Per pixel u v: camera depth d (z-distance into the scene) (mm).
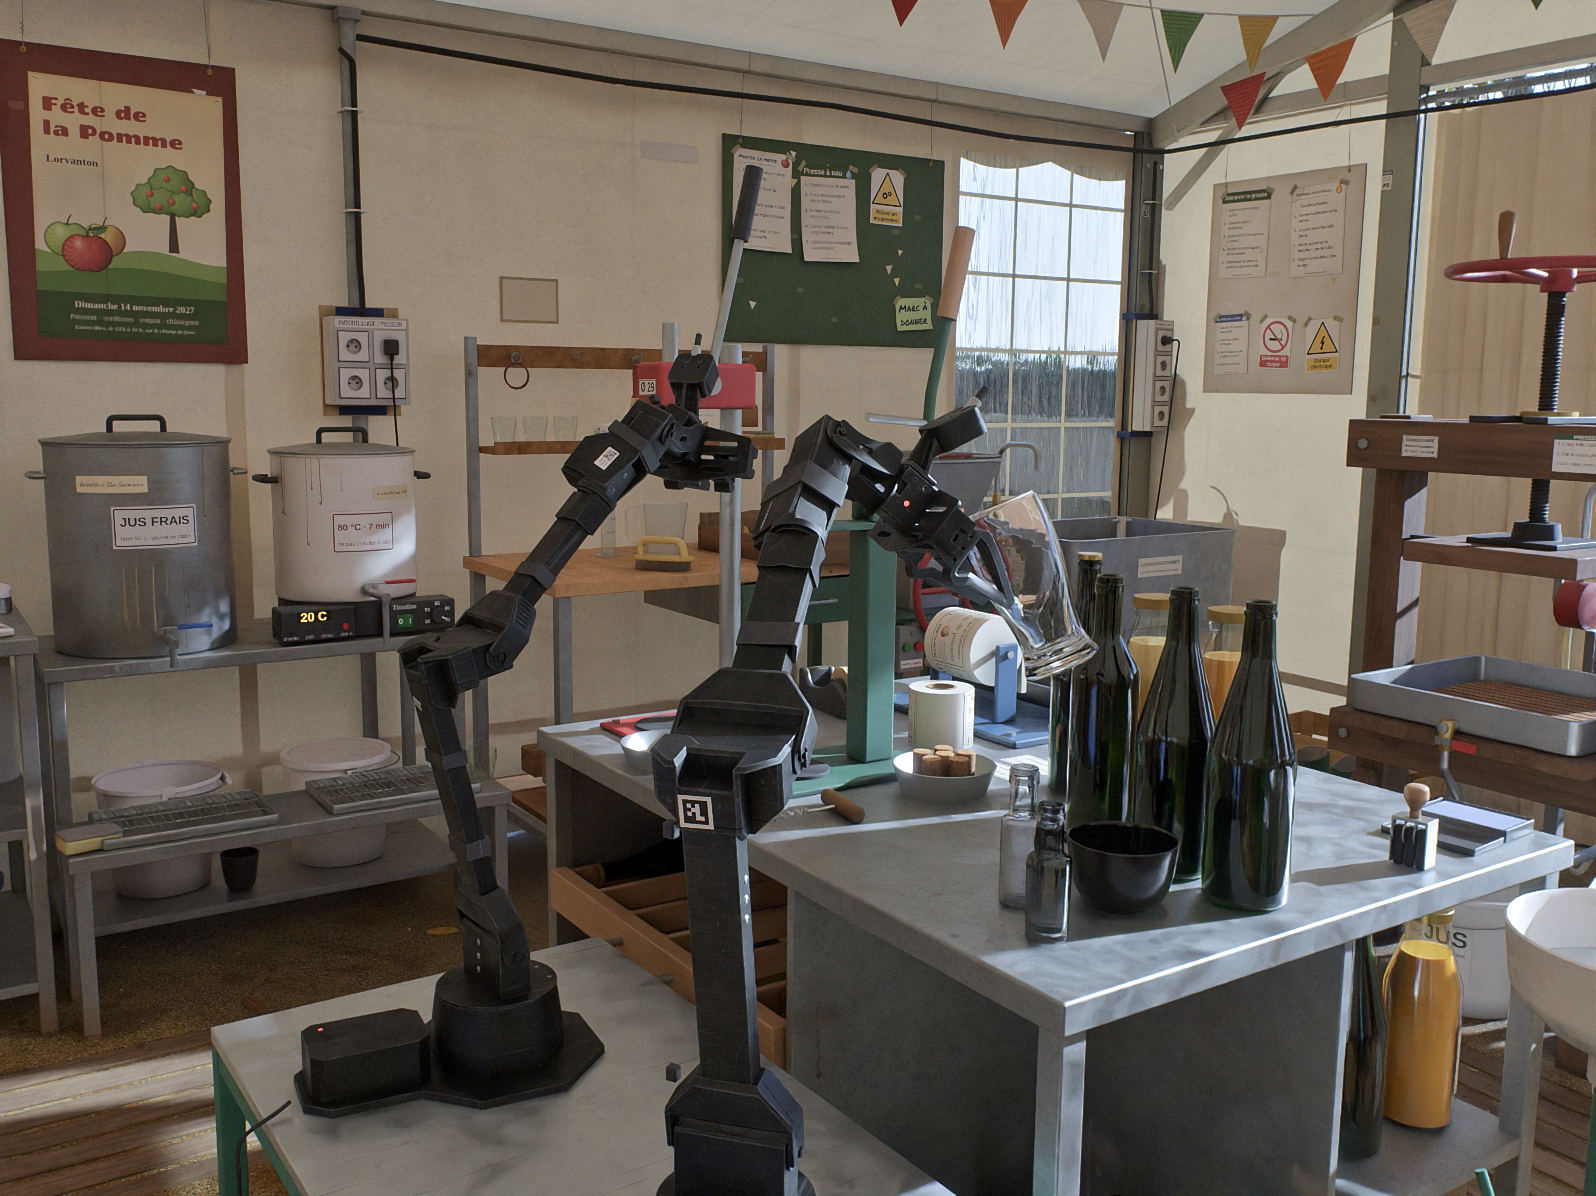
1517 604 4173
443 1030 1407
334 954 3259
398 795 3127
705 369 1564
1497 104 4122
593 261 4065
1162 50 4654
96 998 2816
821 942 1550
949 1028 1674
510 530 4026
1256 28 4172
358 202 3589
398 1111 1350
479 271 3881
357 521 3265
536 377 4012
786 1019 1552
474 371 3745
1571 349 4012
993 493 4814
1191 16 4013
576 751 1948
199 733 3626
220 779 3345
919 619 4043
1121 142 5147
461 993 1422
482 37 3799
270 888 3287
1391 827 1508
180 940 3330
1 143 3204
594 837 2112
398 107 3704
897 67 4471
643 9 3892
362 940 3342
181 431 3513
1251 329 4926
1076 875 1360
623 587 3412
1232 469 5070
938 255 4727
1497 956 2954
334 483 3237
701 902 991
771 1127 1031
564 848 2071
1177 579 4543
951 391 4855
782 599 1088
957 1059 1688
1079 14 4302
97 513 2977
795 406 4511
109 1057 2756
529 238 3949
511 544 4033
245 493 3615
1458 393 4301
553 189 3971
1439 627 4407
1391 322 4433
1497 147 4133
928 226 4689
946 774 1755
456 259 3841
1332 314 4652
